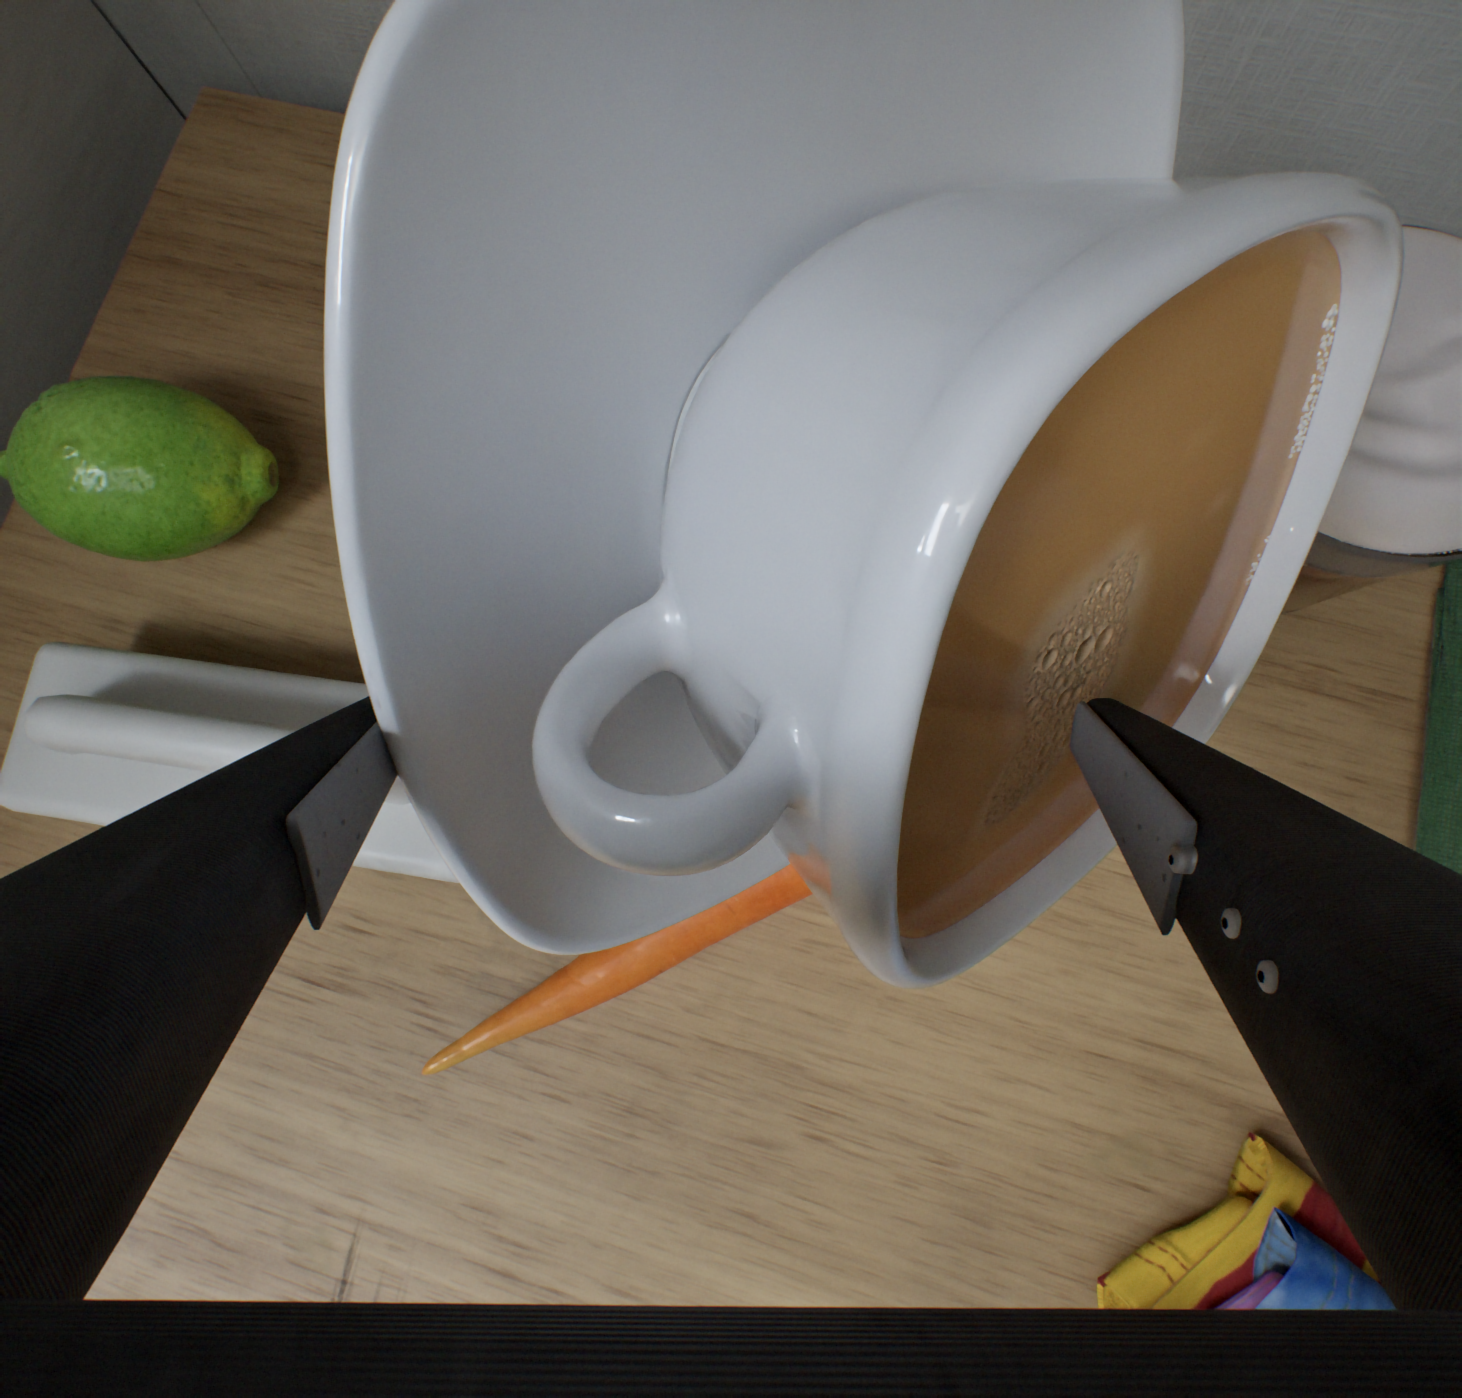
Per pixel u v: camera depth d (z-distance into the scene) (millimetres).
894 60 120
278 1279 304
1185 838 90
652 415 126
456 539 109
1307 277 108
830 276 99
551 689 104
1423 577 321
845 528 84
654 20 94
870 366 86
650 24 94
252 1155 312
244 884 83
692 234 115
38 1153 58
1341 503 220
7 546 362
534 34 86
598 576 132
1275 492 136
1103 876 310
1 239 381
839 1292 291
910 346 83
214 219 384
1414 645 317
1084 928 307
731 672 105
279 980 322
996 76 132
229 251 381
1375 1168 63
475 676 119
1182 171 323
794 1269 294
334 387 87
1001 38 127
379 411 91
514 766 132
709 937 297
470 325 98
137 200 436
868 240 101
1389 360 219
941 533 76
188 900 77
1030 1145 296
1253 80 285
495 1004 316
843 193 128
